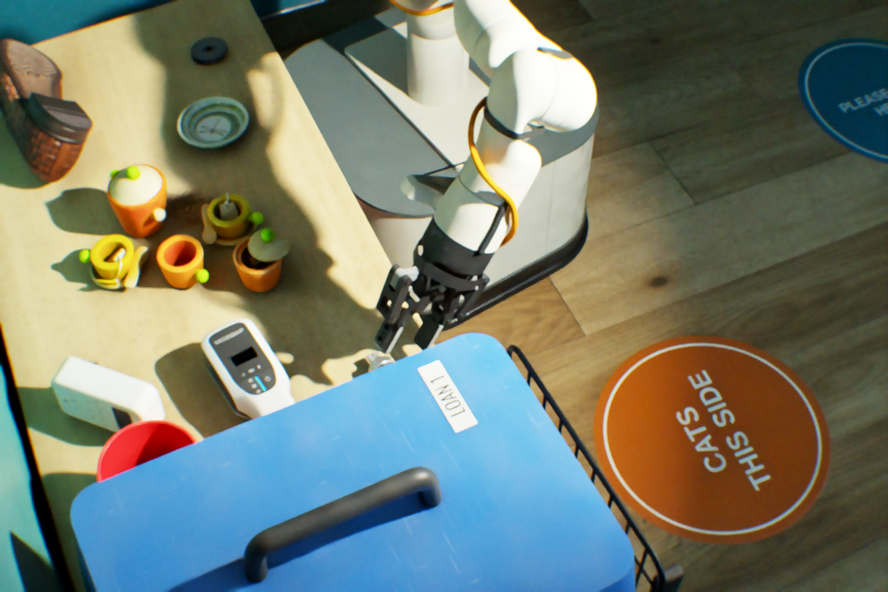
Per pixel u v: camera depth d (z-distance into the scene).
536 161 1.252
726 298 2.197
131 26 1.785
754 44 2.639
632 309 2.180
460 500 0.975
